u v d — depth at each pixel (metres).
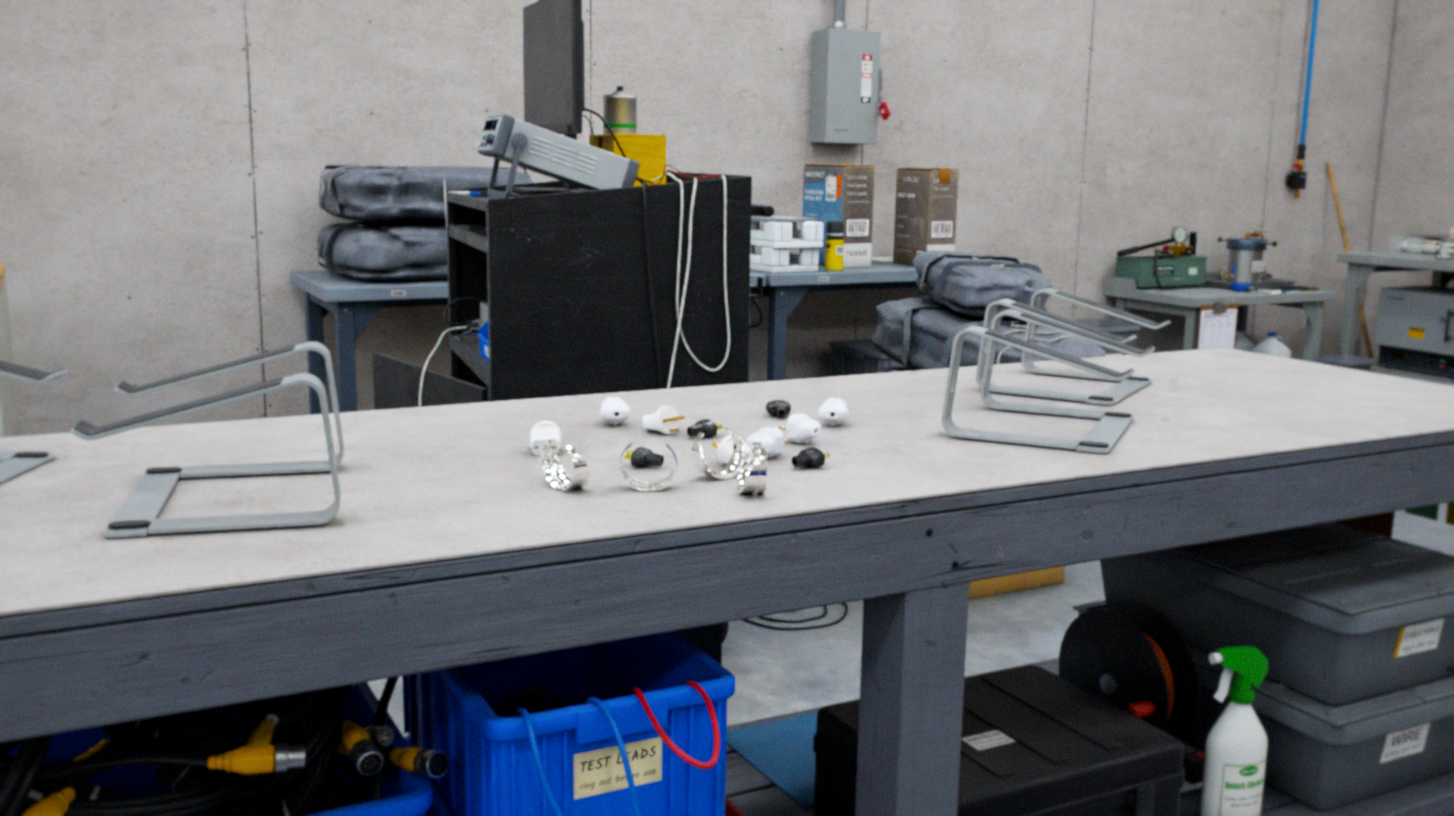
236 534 1.241
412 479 1.459
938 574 1.459
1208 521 1.645
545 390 2.934
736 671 3.184
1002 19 5.664
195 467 1.467
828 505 1.377
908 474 1.517
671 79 5.009
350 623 1.160
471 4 4.614
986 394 1.928
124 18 4.127
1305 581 1.951
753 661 3.249
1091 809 1.712
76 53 4.083
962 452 1.636
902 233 5.101
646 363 3.000
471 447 1.622
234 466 1.474
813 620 3.543
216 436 1.662
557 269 2.892
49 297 4.168
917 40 5.485
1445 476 1.853
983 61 5.657
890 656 1.485
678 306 2.989
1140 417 1.878
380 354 3.381
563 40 3.067
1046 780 1.675
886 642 1.490
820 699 3.027
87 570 1.129
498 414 1.829
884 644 1.494
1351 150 6.817
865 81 5.256
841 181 4.854
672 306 2.996
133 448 1.588
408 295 4.028
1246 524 1.679
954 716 1.510
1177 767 1.781
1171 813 1.792
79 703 1.068
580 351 2.944
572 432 1.718
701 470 1.477
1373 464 1.775
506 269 2.855
